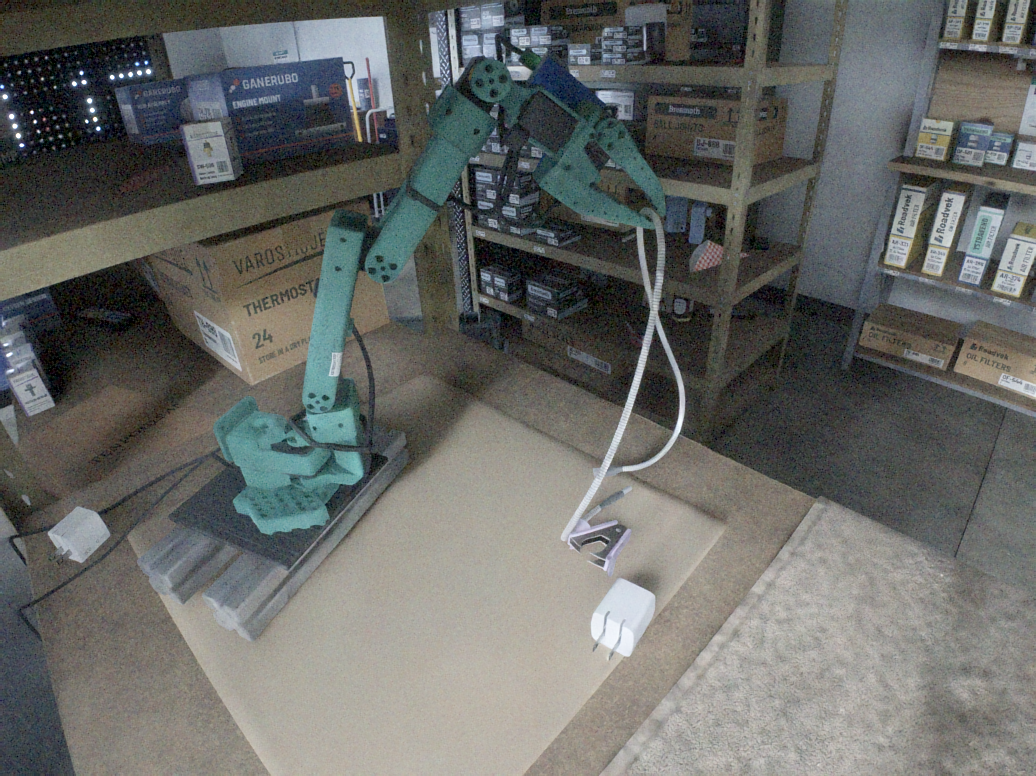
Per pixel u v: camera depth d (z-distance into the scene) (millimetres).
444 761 342
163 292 993
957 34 1744
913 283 2446
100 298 1208
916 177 2059
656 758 334
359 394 727
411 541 508
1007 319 2211
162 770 333
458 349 820
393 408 695
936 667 366
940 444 1932
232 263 754
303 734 358
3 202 706
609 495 548
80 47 1310
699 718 354
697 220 2005
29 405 785
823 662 380
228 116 693
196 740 352
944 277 1997
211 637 423
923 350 2183
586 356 2345
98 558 495
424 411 687
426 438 640
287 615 442
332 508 482
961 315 2345
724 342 1735
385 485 566
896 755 319
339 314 386
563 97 386
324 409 417
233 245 747
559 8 1975
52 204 639
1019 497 1674
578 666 397
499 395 710
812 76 1557
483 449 618
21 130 1285
